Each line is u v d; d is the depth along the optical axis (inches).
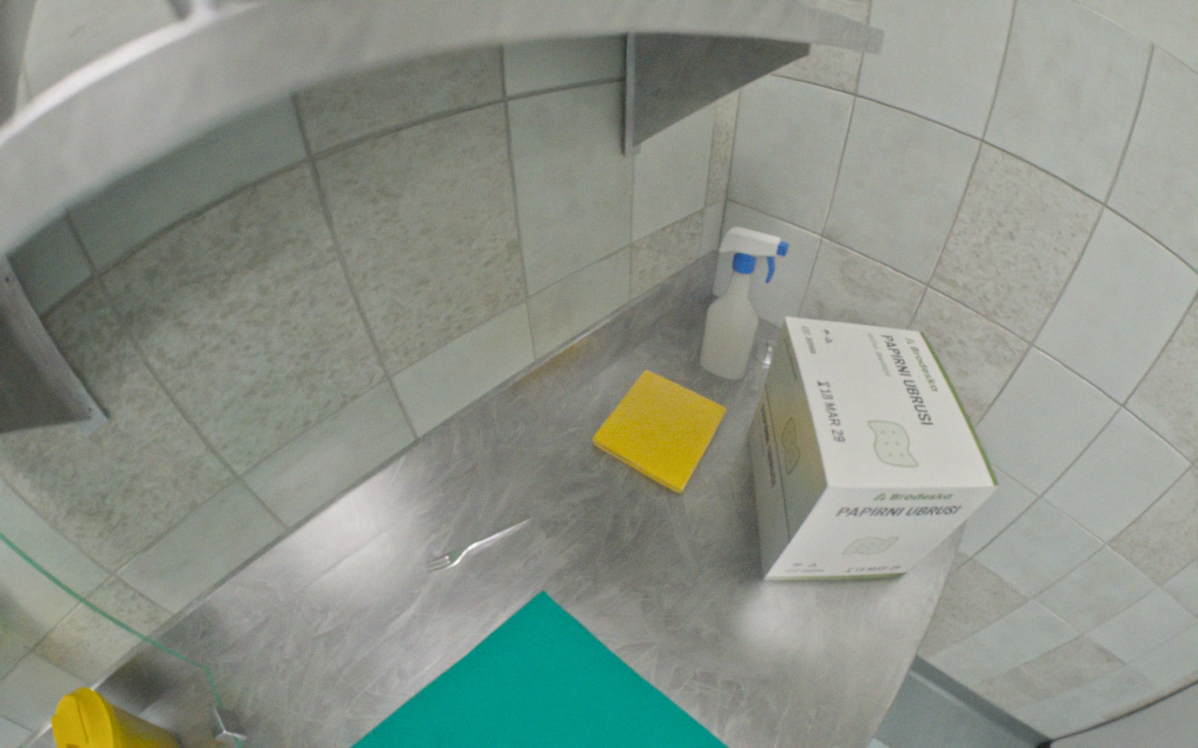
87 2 3.45
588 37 16.78
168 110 2.55
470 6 4.32
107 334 8.50
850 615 18.81
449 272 18.39
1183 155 9.05
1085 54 10.98
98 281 7.76
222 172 9.67
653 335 33.48
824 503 15.15
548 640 18.12
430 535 21.94
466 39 4.57
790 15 9.05
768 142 27.59
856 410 16.79
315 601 18.66
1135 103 10.12
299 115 10.72
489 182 17.54
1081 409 19.82
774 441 21.40
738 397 29.17
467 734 14.81
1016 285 20.45
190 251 9.95
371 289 15.94
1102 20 9.10
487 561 21.11
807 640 18.14
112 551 10.20
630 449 25.54
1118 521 19.32
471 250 18.68
